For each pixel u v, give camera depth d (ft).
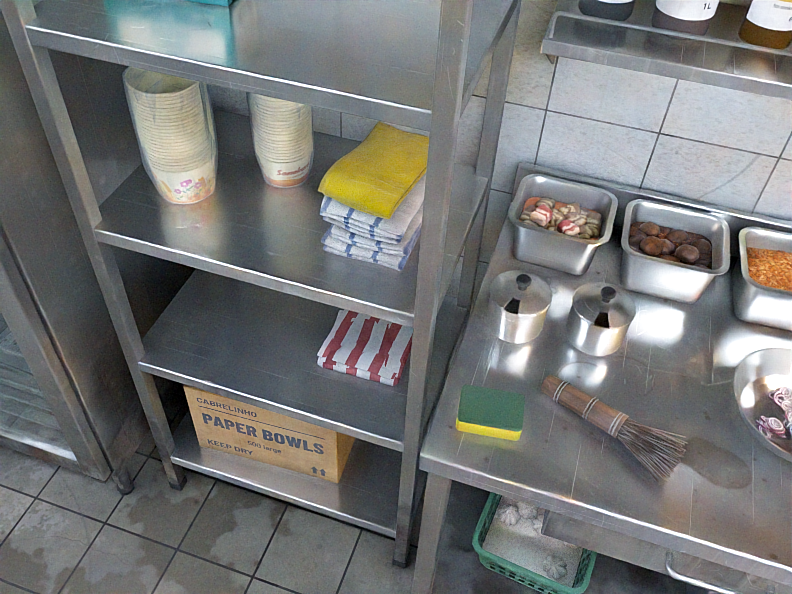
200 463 5.745
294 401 4.750
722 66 3.183
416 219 3.987
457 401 3.668
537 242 4.210
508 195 4.866
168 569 5.683
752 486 3.390
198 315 5.240
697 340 4.004
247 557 5.770
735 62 3.212
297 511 6.055
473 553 5.172
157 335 5.098
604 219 4.329
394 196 3.709
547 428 3.574
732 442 3.553
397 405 4.755
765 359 3.743
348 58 3.124
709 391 3.764
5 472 6.214
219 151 4.626
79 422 4.984
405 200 3.845
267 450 5.594
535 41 4.092
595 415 3.504
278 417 5.224
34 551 5.747
